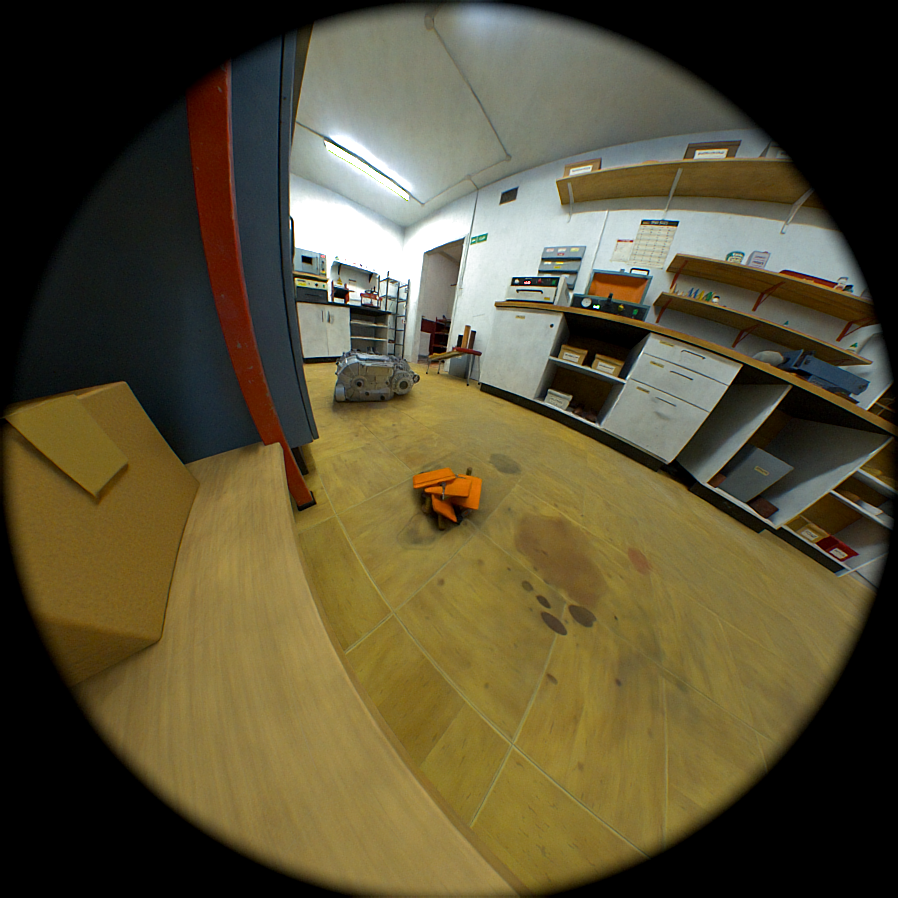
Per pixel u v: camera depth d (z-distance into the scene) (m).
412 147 0.741
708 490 0.633
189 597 0.056
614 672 0.140
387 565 0.268
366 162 0.863
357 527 0.317
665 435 0.748
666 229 0.529
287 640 0.065
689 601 0.210
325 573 0.229
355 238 1.771
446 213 1.579
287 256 0.163
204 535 0.091
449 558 0.301
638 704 0.099
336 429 0.622
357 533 0.306
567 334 1.292
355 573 0.244
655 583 0.260
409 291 2.626
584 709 0.110
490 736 0.096
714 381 0.486
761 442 0.517
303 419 0.328
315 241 1.477
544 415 1.376
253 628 0.062
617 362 0.877
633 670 0.136
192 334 0.124
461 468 0.551
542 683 0.143
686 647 0.140
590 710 0.107
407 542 0.314
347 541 0.287
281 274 0.172
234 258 0.088
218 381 0.178
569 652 0.174
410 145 0.720
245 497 0.137
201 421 0.177
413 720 0.106
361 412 0.796
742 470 0.491
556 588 0.265
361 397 0.885
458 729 0.102
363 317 2.620
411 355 3.175
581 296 0.866
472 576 0.277
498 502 0.449
